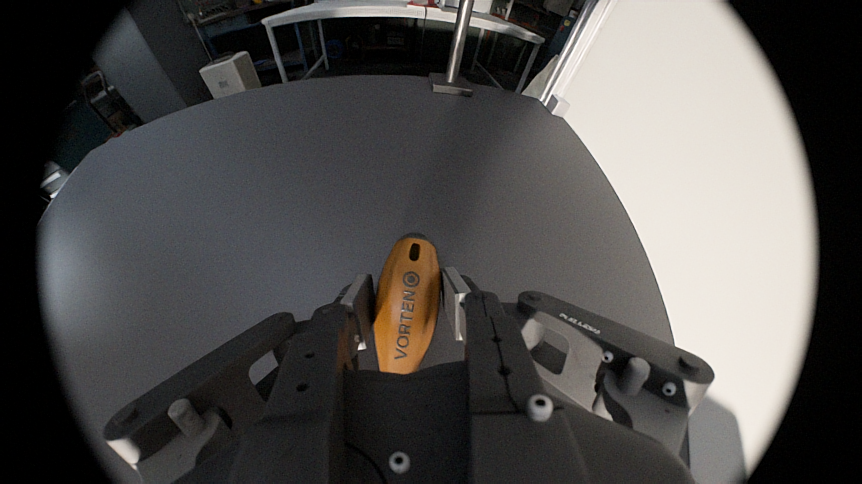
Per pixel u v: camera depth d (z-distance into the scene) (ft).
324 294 0.382
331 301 0.378
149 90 1.869
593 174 0.703
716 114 0.240
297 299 0.369
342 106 0.675
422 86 0.817
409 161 0.564
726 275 0.278
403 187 0.519
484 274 0.443
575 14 2.737
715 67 0.191
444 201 0.515
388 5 2.625
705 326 0.325
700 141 0.311
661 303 0.477
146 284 0.299
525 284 0.445
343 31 6.056
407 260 0.326
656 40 0.320
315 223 0.445
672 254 0.456
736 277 0.249
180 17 1.497
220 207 0.429
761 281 0.182
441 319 0.392
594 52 0.593
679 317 0.416
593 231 0.554
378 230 0.457
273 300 0.359
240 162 0.505
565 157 0.713
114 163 0.446
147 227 0.361
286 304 0.361
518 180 0.592
